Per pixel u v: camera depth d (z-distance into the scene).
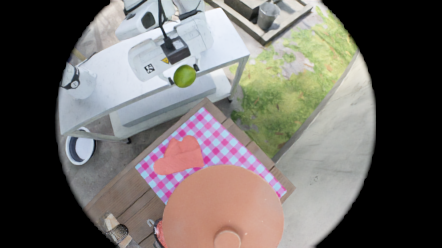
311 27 1.694
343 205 0.395
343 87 1.218
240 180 0.252
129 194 0.544
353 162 0.510
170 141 0.575
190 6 0.486
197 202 0.238
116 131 1.131
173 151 0.571
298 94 1.479
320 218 0.437
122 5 1.713
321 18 1.754
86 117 0.626
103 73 0.676
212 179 0.251
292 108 1.444
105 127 1.352
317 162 0.734
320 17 1.758
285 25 1.552
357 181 0.418
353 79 1.130
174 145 0.571
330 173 0.585
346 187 0.448
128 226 0.516
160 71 0.317
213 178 0.252
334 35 1.694
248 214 0.232
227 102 1.438
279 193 0.561
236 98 1.449
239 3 1.497
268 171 0.579
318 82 1.519
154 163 0.568
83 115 0.628
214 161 0.581
